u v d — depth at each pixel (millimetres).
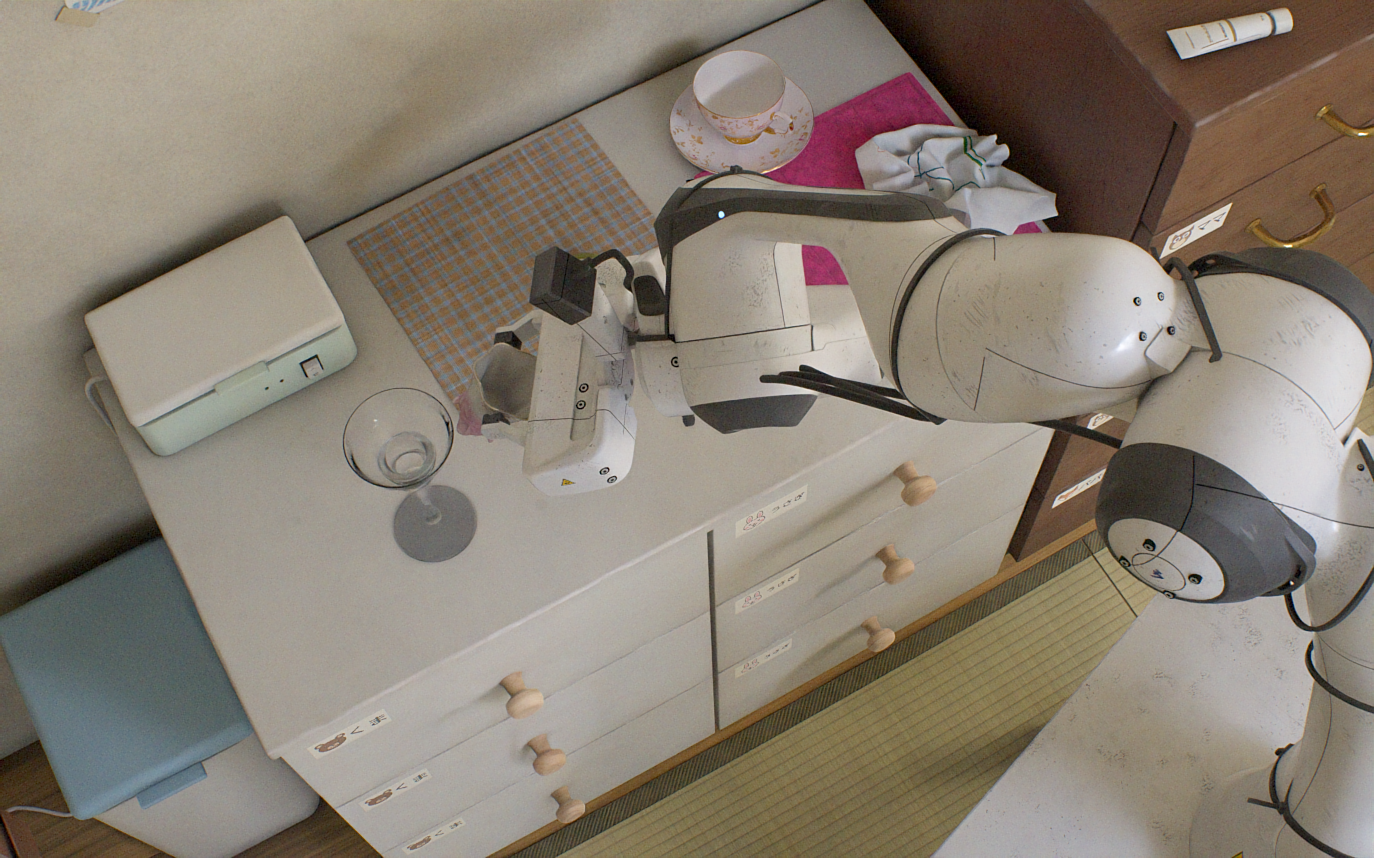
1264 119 1372
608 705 1771
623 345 1282
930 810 2116
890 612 2063
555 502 1473
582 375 1307
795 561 1692
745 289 1138
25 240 1389
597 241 1588
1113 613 2226
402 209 1611
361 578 1446
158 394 1433
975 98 1643
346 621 1429
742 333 1140
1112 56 1369
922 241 986
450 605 1433
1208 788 1387
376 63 1448
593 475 1275
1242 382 852
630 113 1654
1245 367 857
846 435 1495
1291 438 842
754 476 1480
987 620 2227
